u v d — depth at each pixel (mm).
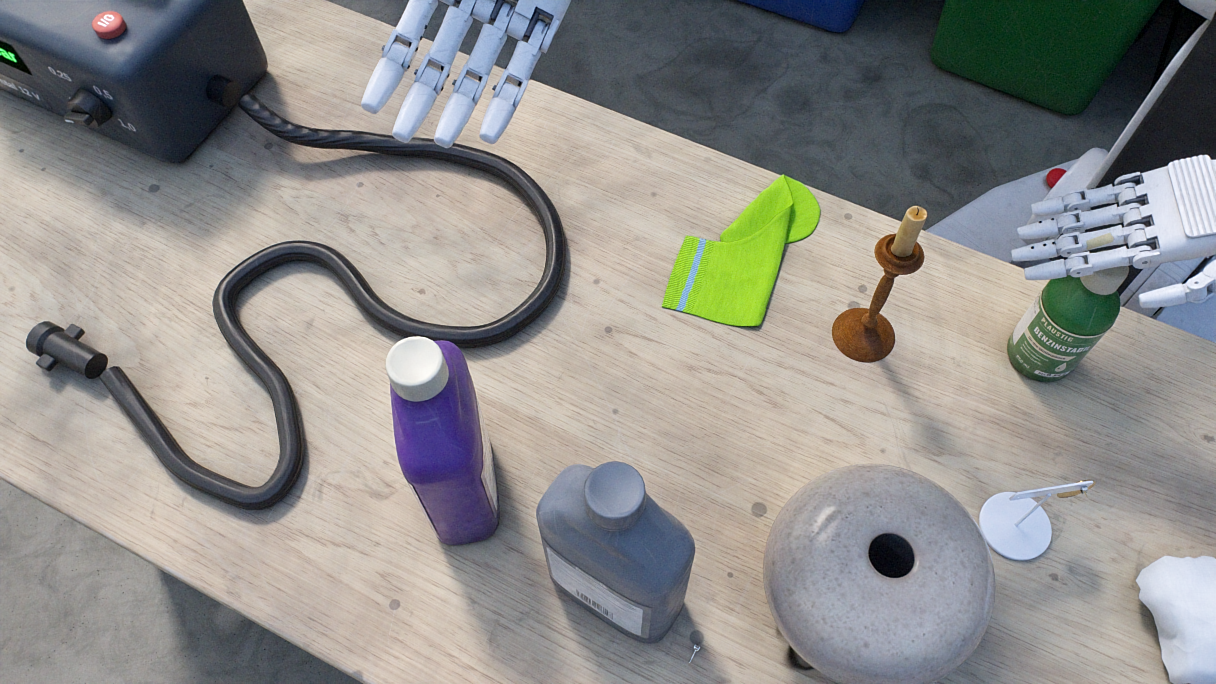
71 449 857
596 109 1050
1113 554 814
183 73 948
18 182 1000
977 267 952
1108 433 867
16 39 923
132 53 899
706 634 781
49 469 848
